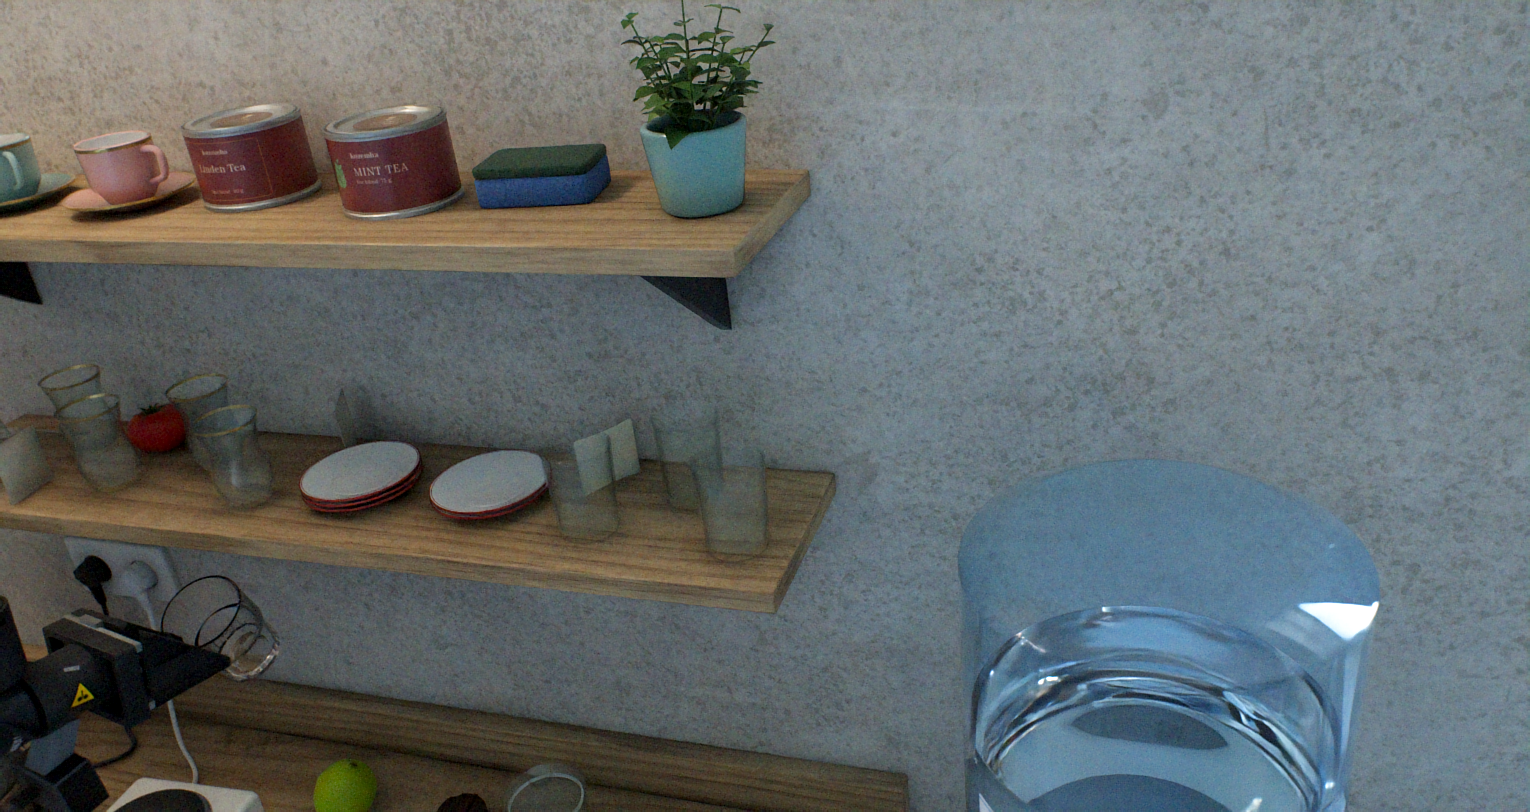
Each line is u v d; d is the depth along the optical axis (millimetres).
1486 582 956
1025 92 887
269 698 1456
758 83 856
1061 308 956
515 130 1028
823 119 943
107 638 995
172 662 1036
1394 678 1020
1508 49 784
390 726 1412
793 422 1081
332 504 1083
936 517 1083
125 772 1439
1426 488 936
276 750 1450
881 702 1204
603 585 981
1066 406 994
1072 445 1009
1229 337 927
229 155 985
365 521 1090
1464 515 937
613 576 974
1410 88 811
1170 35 840
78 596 1520
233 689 1470
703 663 1251
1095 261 930
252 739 1472
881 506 1095
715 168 851
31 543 1498
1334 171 849
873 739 1230
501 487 1105
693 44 946
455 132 1047
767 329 1045
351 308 1172
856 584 1144
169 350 1272
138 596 1435
